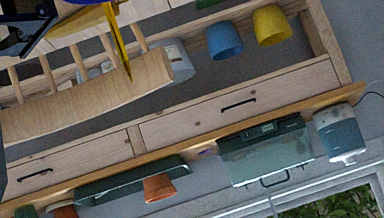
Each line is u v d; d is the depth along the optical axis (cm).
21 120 127.7
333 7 262.6
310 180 249.4
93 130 264.4
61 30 93.2
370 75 256.1
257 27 236.4
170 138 226.5
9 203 226.9
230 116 225.6
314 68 225.3
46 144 265.5
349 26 260.5
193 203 253.6
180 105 228.4
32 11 70.7
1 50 70.9
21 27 66.8
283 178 251.6
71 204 248.7
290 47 261.6
